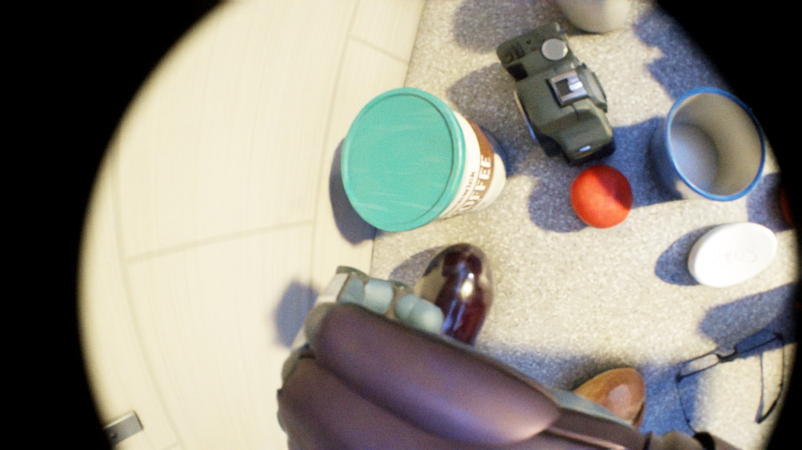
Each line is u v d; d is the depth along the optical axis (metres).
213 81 0.159
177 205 0.180
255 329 0.298
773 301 0.196
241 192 0.228
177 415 0.227
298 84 0.225
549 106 0.194
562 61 0.190
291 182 0.272
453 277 0.291
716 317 0.235
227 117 0.185
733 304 0.222
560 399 0.059
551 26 0.185
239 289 0.264
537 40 0.194
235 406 0.299
